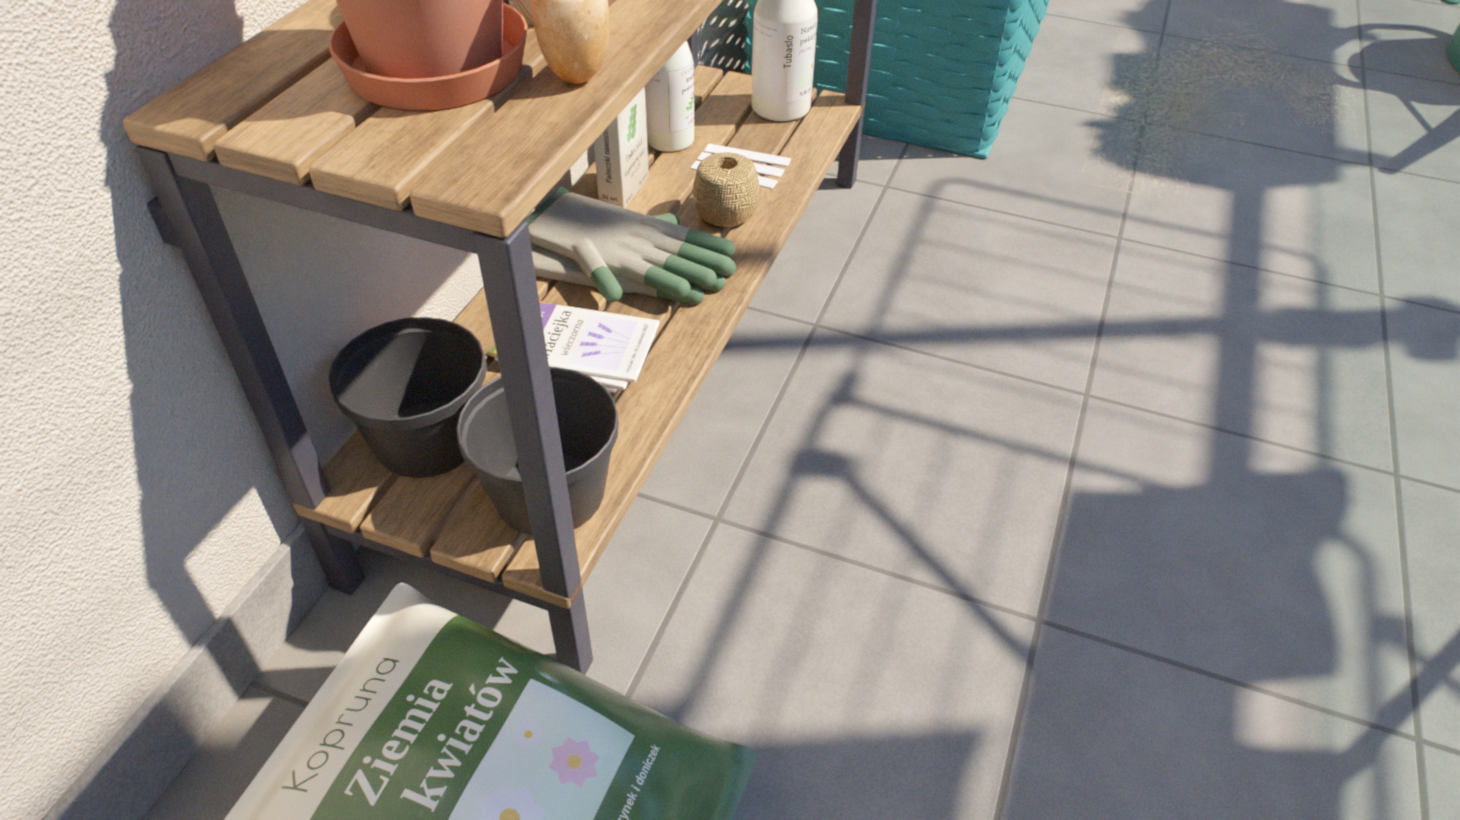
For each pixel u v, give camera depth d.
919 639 0.890
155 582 0.734
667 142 1.193
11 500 0.607
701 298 1.005
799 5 1.161
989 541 0.964
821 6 1.361
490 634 0.730
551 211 1.062
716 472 1.020
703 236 1.032
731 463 1.029
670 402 0.918
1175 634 0.896
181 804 0.782
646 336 0.955
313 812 0.637
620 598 0.916
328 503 0.834
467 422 0.796
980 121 1.388
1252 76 1.597
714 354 0.967
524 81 0.640
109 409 0.656
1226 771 0.810
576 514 0.800
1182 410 1.087
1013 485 1.013
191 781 0.795
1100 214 1.335
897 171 1.400
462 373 0.883
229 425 0.762
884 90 1.408
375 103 0.612
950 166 1.410
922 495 1.002
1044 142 1.456
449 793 0.636
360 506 0.832
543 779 0.652
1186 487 1.013
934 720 0.837
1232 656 0.882
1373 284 1.240
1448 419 1.082
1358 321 1.191
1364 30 1.711
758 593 0.921
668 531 0.969
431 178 0.554
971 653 0.881
